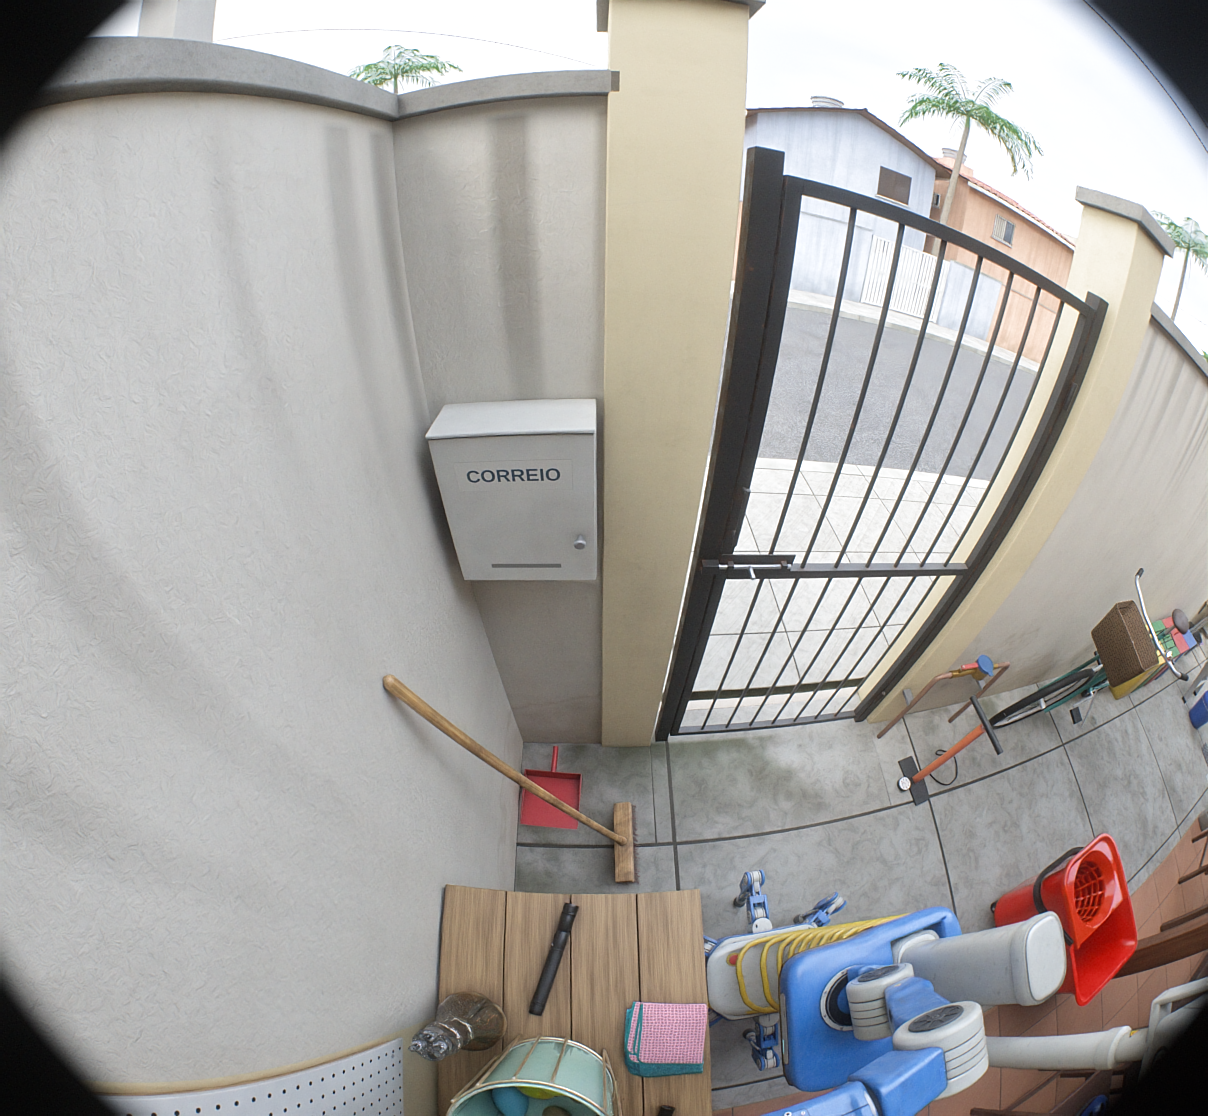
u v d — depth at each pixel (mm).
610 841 1517
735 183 498
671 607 1167
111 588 170
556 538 862
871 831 1466
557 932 646
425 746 751
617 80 382
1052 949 233
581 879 1404
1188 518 929
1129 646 922
